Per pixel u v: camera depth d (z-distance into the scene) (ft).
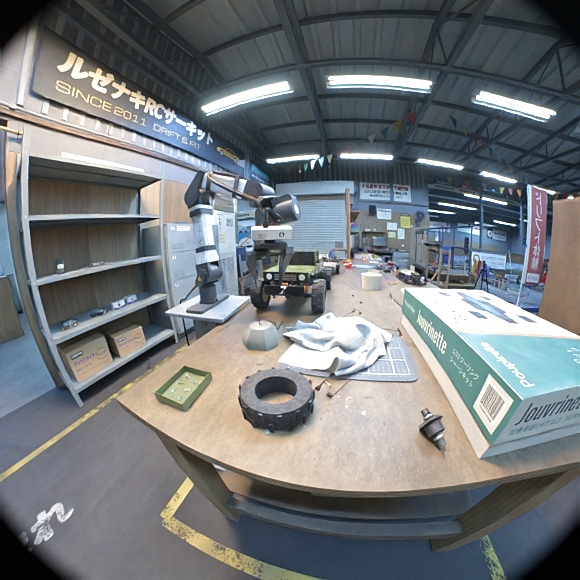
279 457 0.584
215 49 4.750
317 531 0.934
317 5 3.046
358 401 0.876
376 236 17.768
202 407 0.822
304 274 1.995
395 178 15.923
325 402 0.893
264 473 0.508
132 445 2.045
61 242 2.866
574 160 5.080
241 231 18.432
